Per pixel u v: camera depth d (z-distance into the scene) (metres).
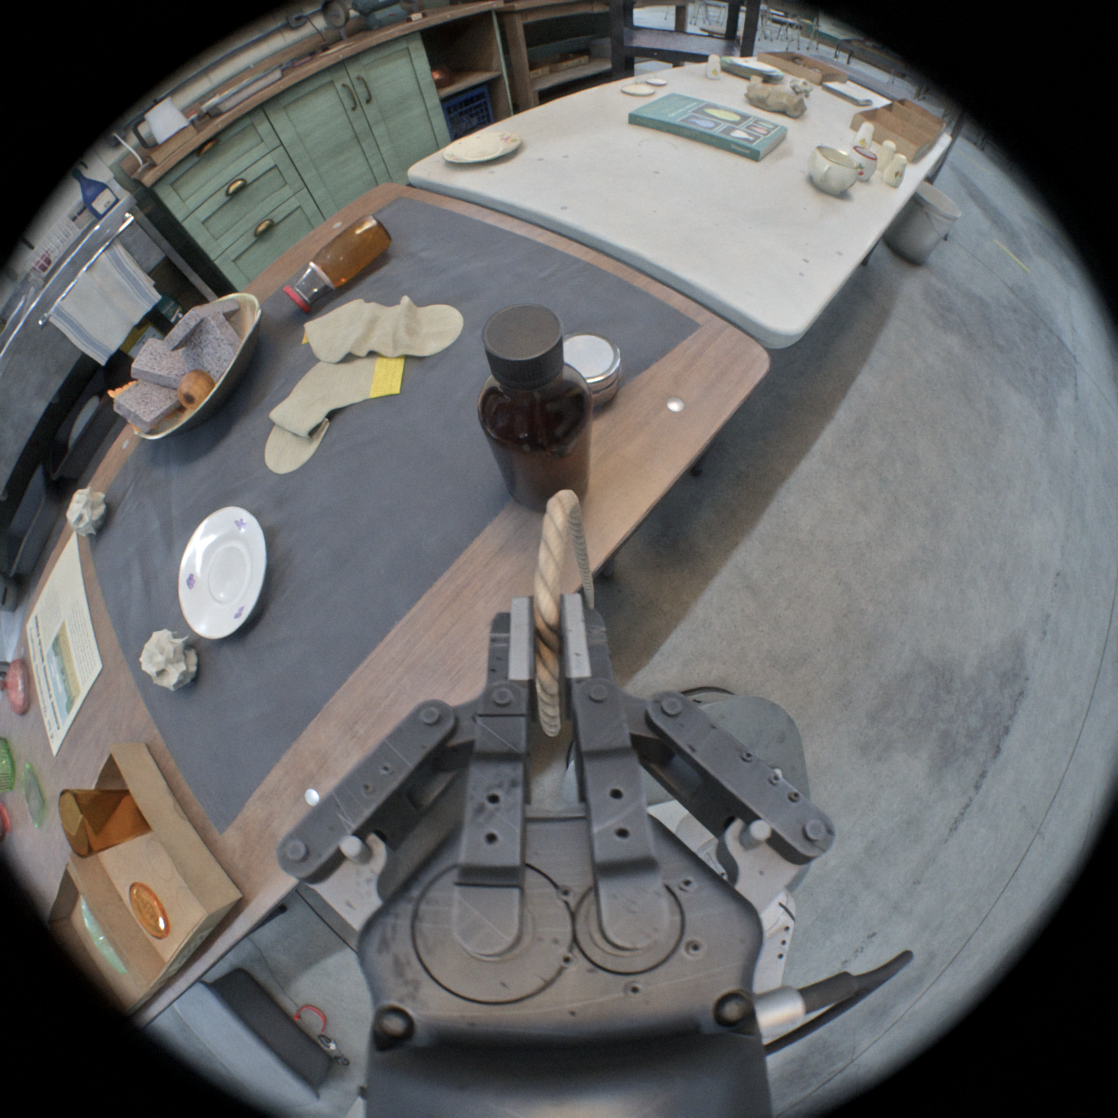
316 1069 0.686
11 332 0.735
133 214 0.726
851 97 0.604
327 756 0.352
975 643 0.939
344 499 0.409
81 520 0.410
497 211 0.550
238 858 0.331
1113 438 0.977
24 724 0.404
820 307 0.418
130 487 0.466
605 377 0.360
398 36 0.817
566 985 0.056
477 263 0.474
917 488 1.075
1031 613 0.918
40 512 1.096
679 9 1.247
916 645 0.971
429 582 0.380
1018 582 0.951
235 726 0.366
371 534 0.397
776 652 1.023
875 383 1.172
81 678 0.402
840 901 0.821
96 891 0.284
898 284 1.277
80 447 1.176
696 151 0.523
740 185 0.488
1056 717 0.807
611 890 0.065
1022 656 0.893
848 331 1.231
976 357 1.163
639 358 0.414
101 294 0.782
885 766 0.905
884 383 1.169
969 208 1.444
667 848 0.078
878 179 0.494
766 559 1.082
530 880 0.073
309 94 0.865
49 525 1.189
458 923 0.060
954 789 0.843
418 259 0.490
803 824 0.076
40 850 0.340
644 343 0.418
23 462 1.152
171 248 0.947
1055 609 0.899
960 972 0.622
